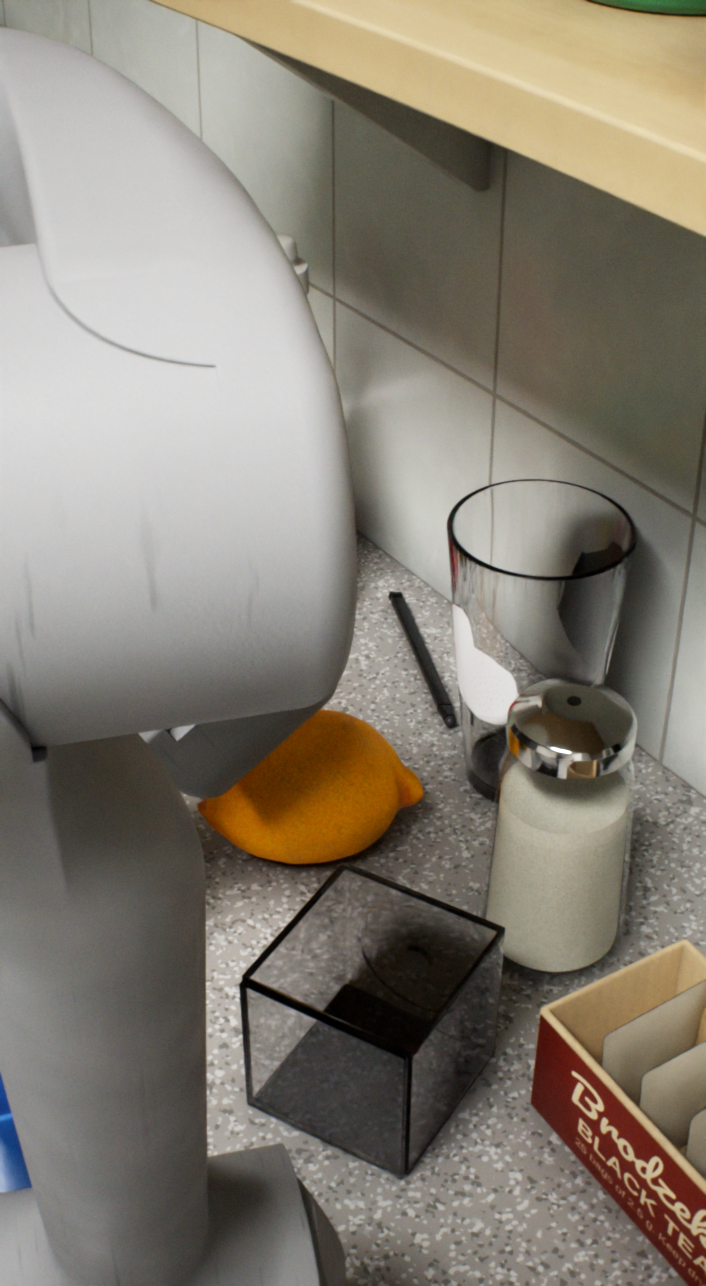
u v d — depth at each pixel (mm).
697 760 842
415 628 957
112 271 194
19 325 191
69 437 187
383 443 991
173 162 213
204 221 203
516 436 877
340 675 214
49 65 236
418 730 893
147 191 207
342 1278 503
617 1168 637
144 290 193
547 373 837
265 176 998
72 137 217
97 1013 292
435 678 918
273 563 194
